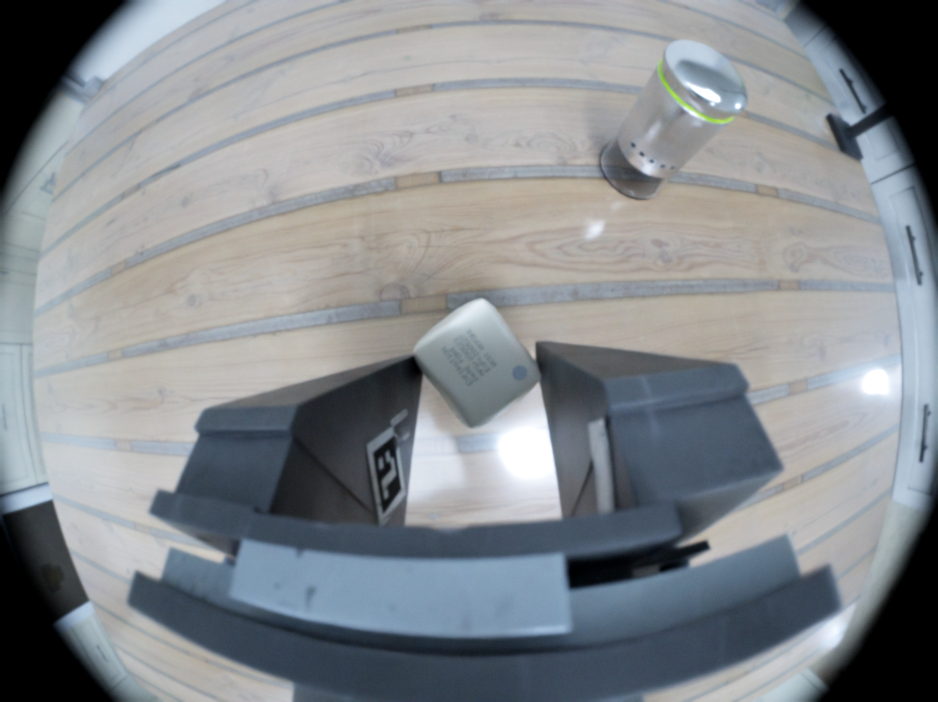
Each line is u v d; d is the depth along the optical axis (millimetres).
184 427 230
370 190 227
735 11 218
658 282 221
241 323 229
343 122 228
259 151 230
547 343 121
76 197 241
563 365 77
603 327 222
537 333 223
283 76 231
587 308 222
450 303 225
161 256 233
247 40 234
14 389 675
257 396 65
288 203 229
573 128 224
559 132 224
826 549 211
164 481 231
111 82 244
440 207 226
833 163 214
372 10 230
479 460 223
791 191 217
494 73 226
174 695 232
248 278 229
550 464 222
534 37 225
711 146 220
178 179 233
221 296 230
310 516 51
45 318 240
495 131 225
